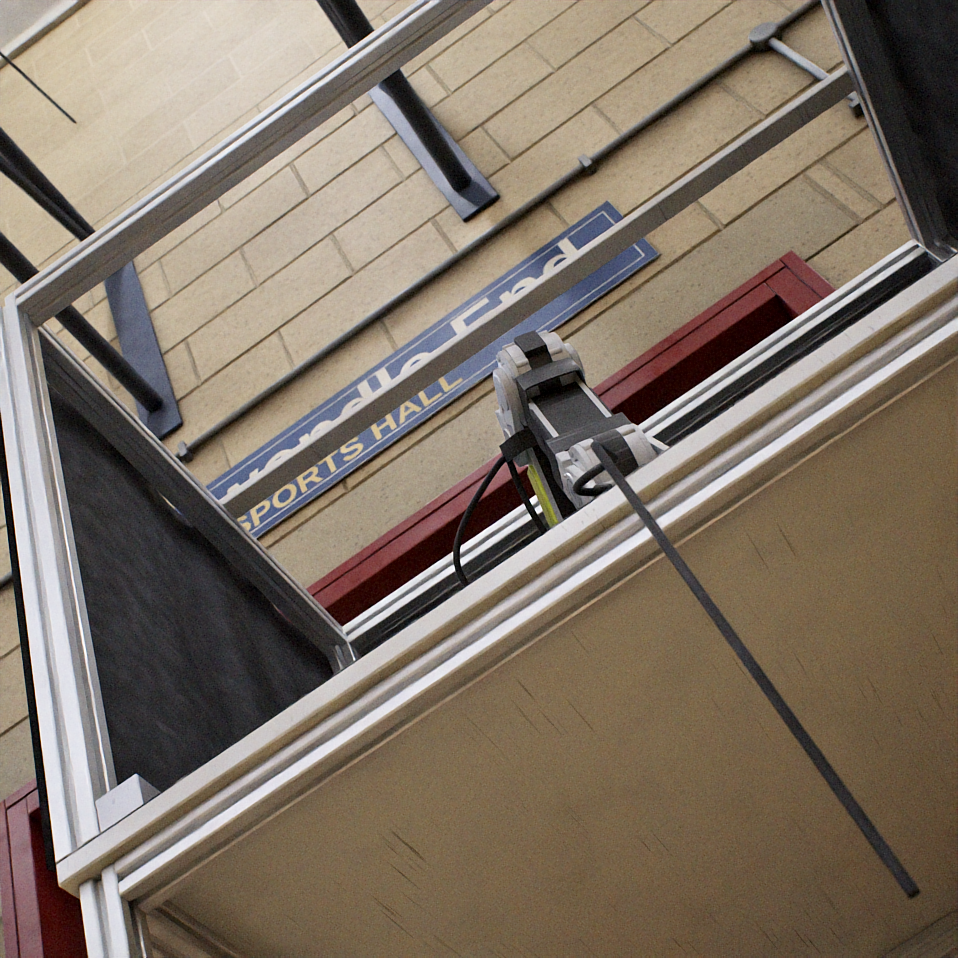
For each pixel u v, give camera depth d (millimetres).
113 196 4310
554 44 3536
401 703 1003
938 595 1175
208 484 3089
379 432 2897
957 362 981
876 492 1080
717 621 844
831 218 2623
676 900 1309
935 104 1860
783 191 2740
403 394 2007
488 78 3598
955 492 1108
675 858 1271
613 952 1325
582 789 1173
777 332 2152
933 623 1194
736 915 1356
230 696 1715
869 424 989
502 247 3101
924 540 1129
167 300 3729
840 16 1836
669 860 1269
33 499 1404
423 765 1094
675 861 1273
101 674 1396
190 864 1035
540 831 1187
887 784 1310
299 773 1010
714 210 2810
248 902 1121
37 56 5486
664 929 1330
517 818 1167
